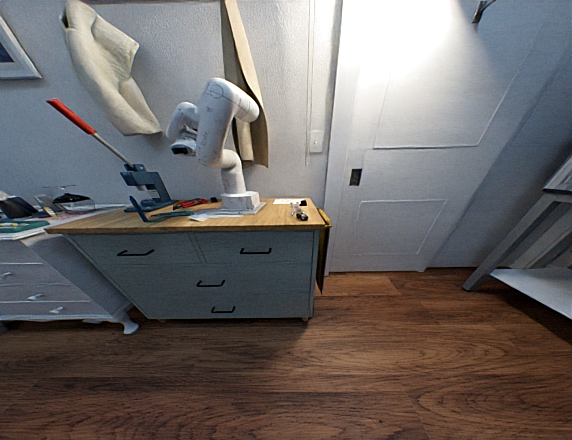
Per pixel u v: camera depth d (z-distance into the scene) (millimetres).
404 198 945
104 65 560
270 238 551
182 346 791
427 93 679
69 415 577
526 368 682
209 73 627
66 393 634
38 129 730
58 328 893
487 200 996
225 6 474
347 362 715
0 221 585
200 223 521
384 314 937
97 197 914
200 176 849
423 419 552
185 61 608
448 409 573
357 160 827
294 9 540
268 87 650
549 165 880
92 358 749
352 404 590
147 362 729
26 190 891
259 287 701
